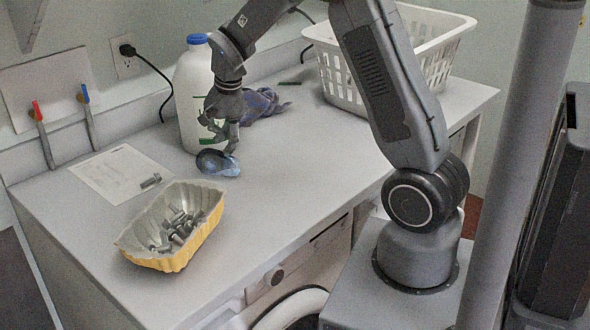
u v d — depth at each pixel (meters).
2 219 1.248
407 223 0.846
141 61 1.374
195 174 1.237
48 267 1.251
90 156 1.320
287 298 1.225
